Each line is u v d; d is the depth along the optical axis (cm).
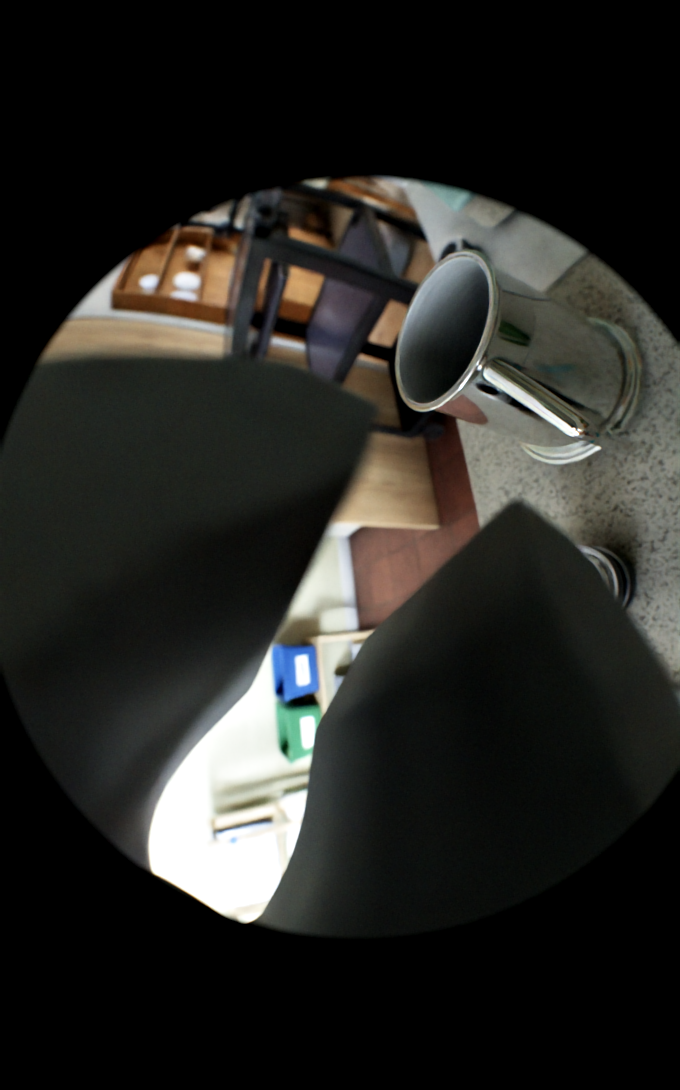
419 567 187.0
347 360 114.8
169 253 250.5
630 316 17.3
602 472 20.3
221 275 282.6
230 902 151.0
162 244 260.3
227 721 202.7
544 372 15.2
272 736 212.0
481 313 19.2
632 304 17.0
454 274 16.0
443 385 21.1
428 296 17.6
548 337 14.4
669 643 16.7
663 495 17.0
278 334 290.4
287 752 199.0
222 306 252.8
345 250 114.2
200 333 136.4
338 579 261.7
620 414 18.1
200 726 5.5
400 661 5.3
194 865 169.7
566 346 14.9
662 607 17.1
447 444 165.4
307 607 244.9
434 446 174.6
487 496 29.3
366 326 102.1
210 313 257.0
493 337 13.4
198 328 140.1
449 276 16.2
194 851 172.7
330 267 81.6
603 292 18.6
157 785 5.0
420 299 17.6
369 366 180.9
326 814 5.9
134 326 123.3
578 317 15.7
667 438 16.6
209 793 186.6
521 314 13.5
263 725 211.4
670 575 16.8
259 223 71.6
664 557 17.1
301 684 194.1
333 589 257.7
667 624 16.8
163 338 128.0
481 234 32.5
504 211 27.1
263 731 210.4
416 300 17.7
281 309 265.4
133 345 121.4
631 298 16.9
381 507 155.3
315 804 6.6
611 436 13.8
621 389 17.4
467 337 20.5
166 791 176.7
